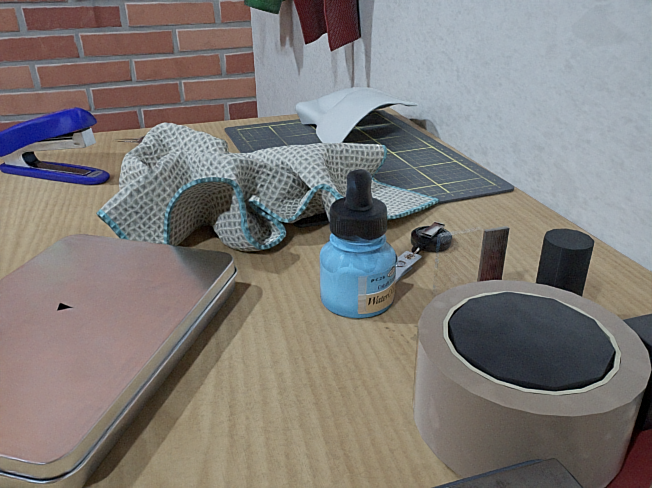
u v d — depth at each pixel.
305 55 1.222
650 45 0.408
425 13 0.704
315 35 0.934
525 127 0.552
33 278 0.381
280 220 0.461
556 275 0.348
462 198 0.542
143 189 0.460
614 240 0.467
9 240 0.484
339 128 0.657
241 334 0.367
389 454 0.283
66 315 0.344
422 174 0.593
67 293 0.365
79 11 1.568
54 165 0.612
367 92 0.692
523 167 0.564
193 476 0.273
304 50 1.224
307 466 0.277
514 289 0.308
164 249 0.413
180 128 0.540
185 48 1.684
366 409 0.309
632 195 0.442
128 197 0.455
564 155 0.507
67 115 0.559
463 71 0.642
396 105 0.823
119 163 0.641
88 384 0.291
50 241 0.481
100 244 0.421
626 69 0.431
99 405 0.278
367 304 0.374
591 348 0.261
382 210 0.363
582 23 0.465
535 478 0.221
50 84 1.623
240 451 0.285
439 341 0.270
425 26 0.709
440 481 0.269
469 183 0.571
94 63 1.632
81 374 0.298
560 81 0.498
